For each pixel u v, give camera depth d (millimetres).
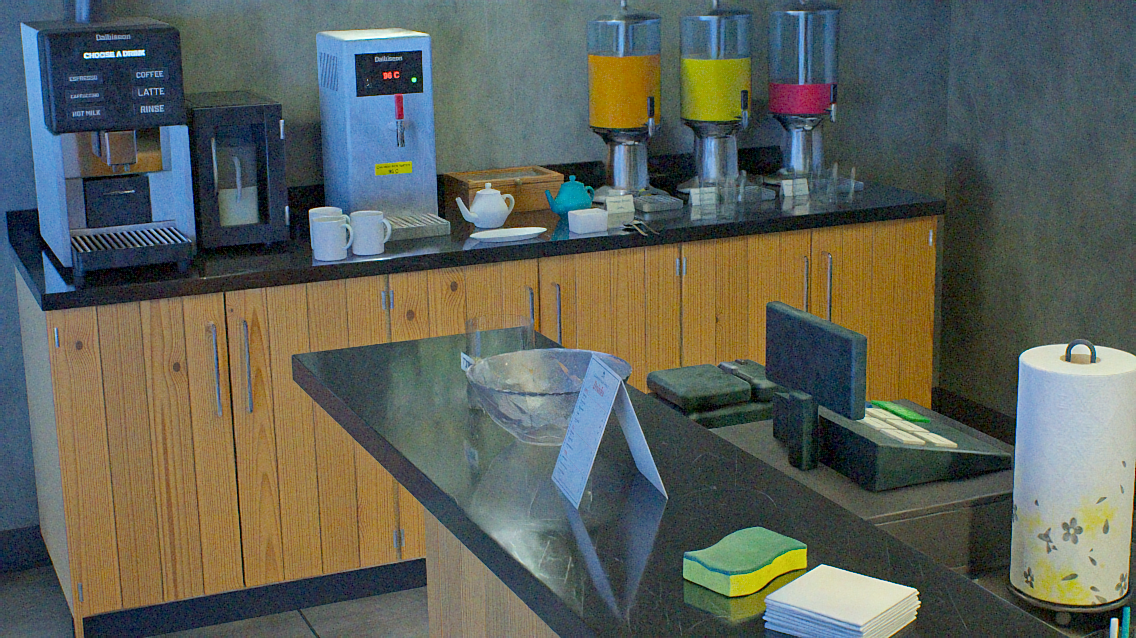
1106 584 1986
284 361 4091
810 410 2218
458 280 4226
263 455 4120
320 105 4568
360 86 4351
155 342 3956
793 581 1547
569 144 4990
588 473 1823
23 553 4604
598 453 2008
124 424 3968
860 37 5307
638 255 4411
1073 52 4909
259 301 4035
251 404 4037
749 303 4576
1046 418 1956
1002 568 2161
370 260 4092
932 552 2117
